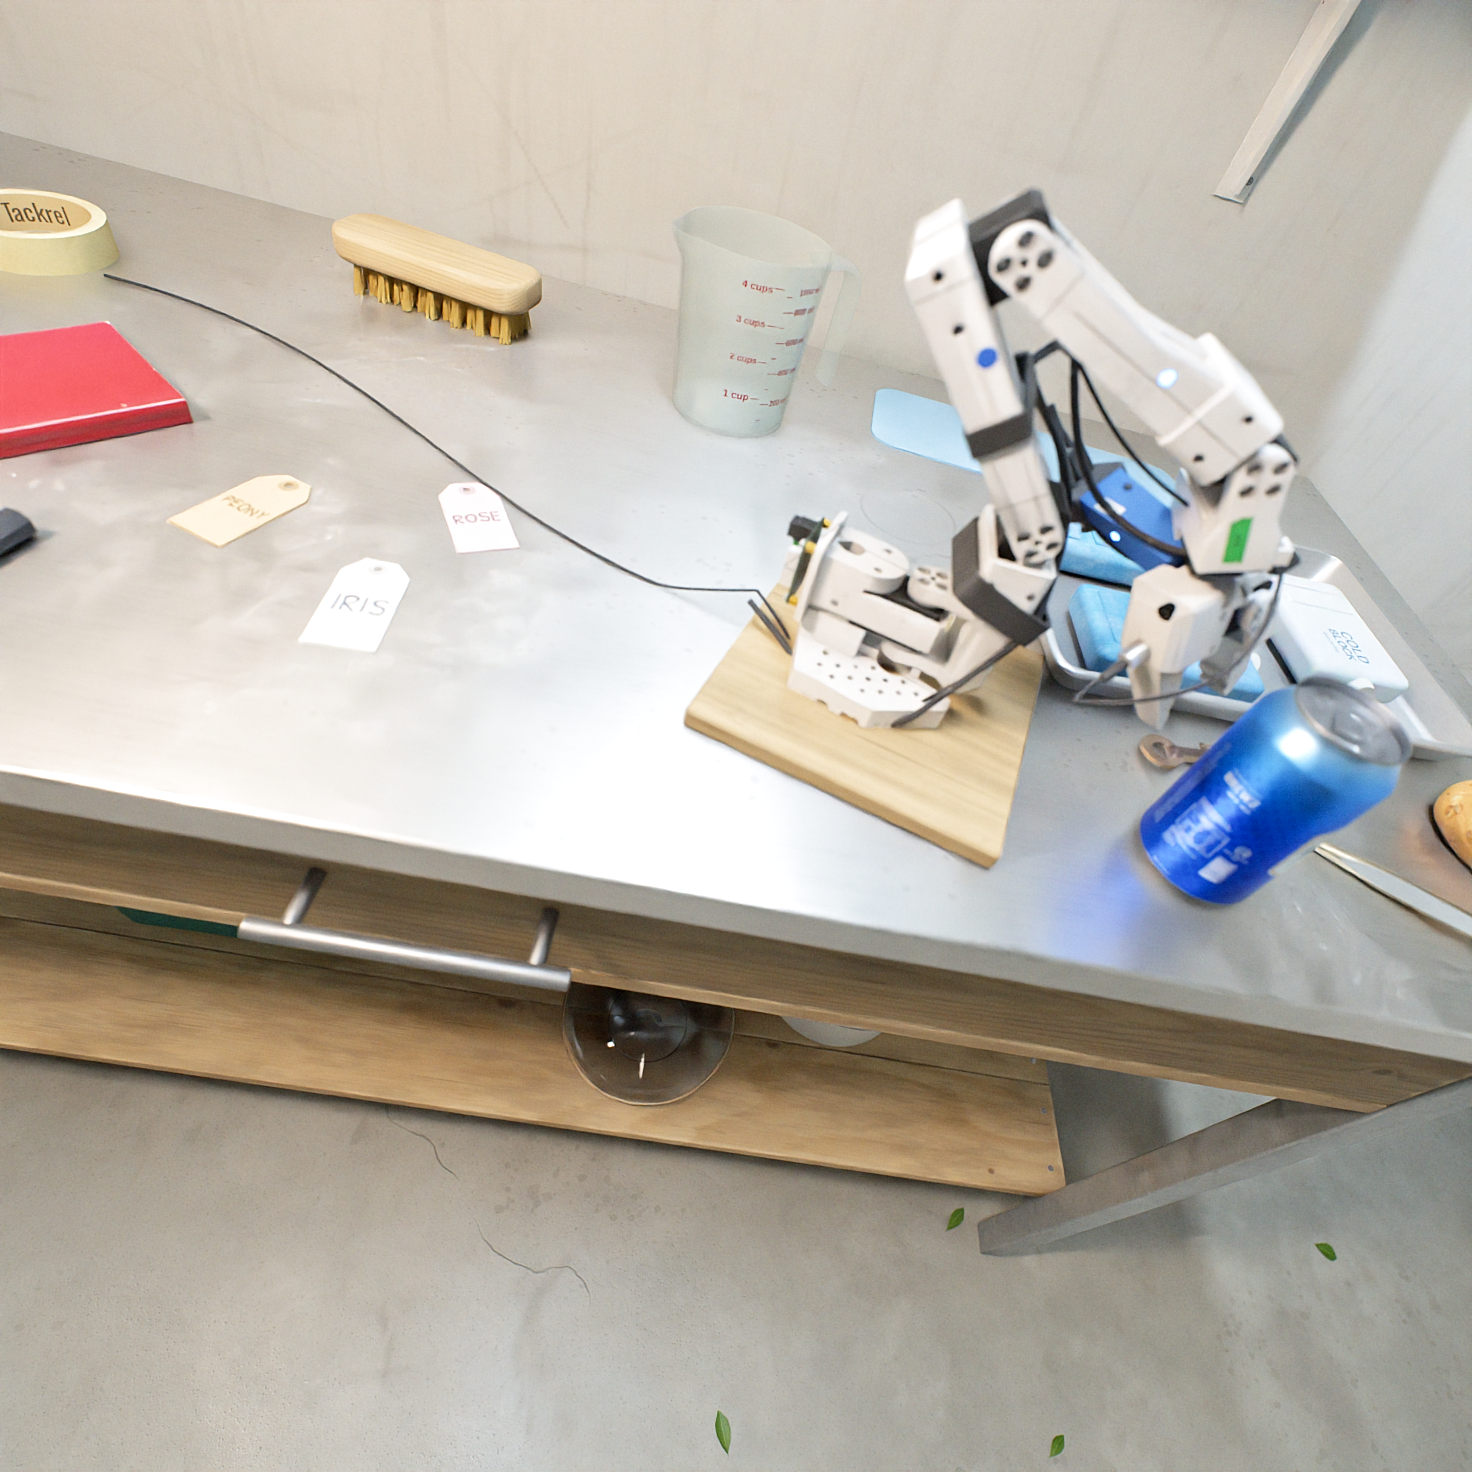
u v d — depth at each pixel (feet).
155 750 1.110
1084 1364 3.378
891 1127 3.218
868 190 2.313
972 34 2.040
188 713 1.162
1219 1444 3.297
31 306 1.765
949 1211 3.660
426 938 1.574
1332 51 2.011
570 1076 3.074
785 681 1.432
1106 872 1.355
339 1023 3.017
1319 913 1.404
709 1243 3.365
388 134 2.300
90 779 1.061
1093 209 2.305
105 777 1.068
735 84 2.153
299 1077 2.868
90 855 1.423
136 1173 3.095
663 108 2.205
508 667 1.362
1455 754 1.706
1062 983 1.269
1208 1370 3.467
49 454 1.461
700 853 1.198
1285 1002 1.262
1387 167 2.179
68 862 1.449
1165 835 1.328
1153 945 1.274
